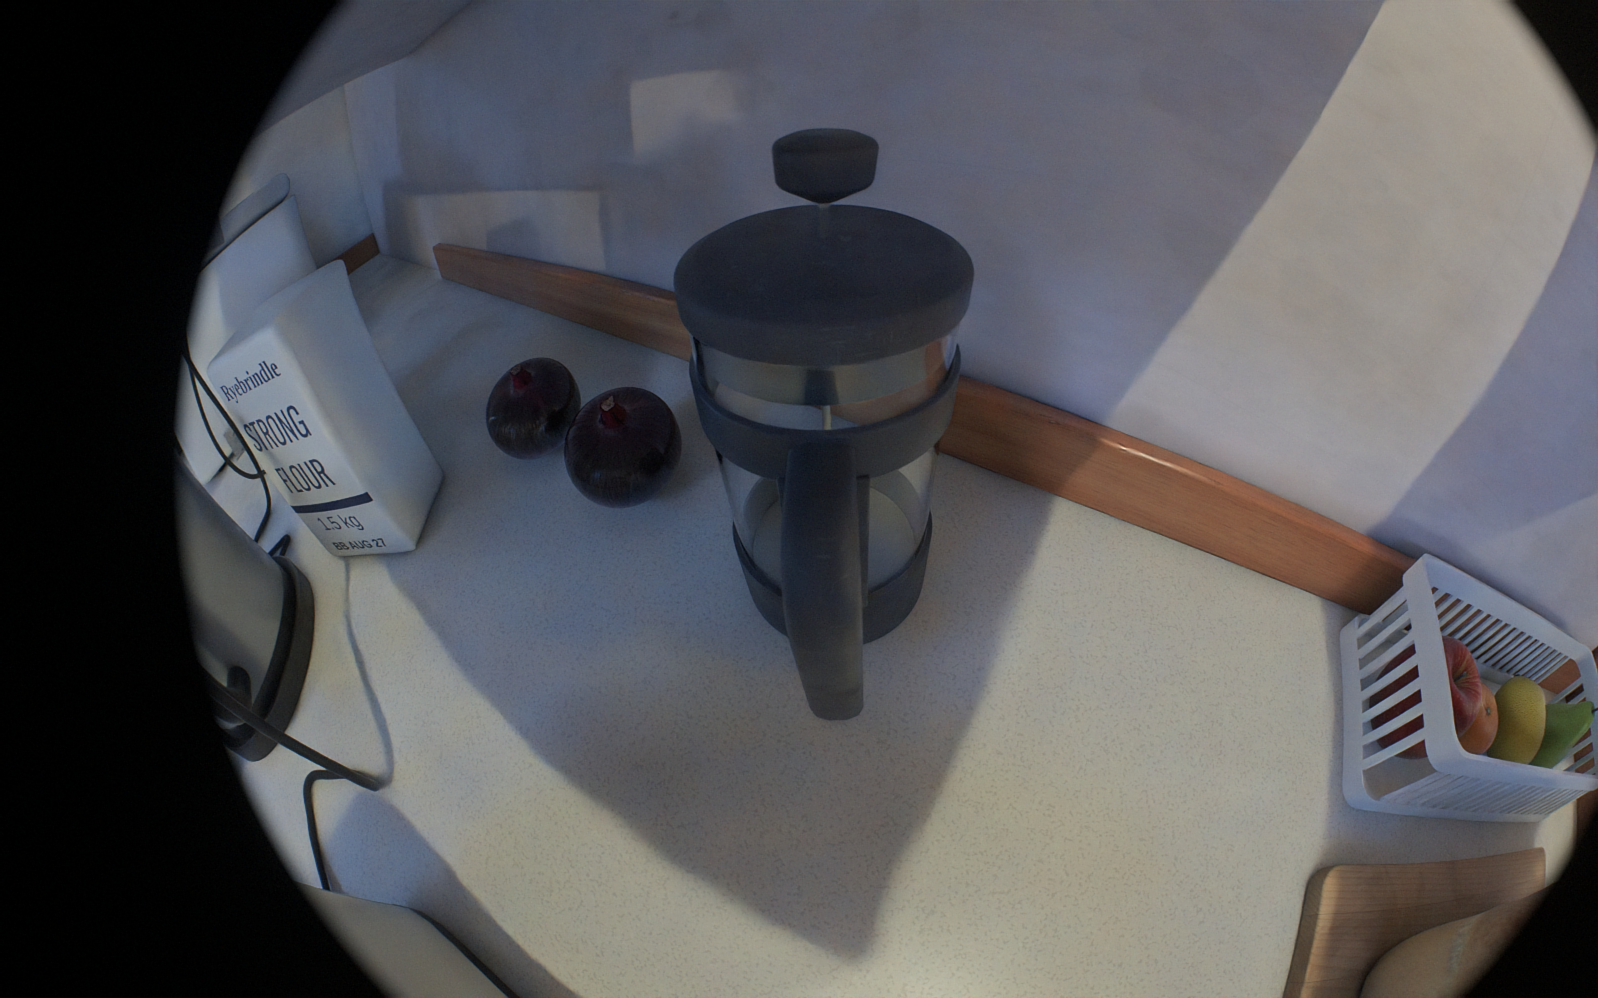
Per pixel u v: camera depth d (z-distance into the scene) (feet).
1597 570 0.501
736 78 0.806
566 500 0.973
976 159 0.785
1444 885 0.403
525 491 0.971
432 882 0.371
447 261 1.628
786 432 0.482
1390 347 0.651
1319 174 0.551
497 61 0.886
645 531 0.951
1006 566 0.991
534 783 0.571
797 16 0.684
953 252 0.507
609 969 0.396
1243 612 0.950
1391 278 0.582
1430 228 0.490
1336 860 0.555
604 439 0.869
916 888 0.577
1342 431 0.795
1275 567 0.987
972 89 0.700
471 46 0.853
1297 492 0.926
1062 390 1.030
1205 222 0.696
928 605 0.916
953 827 0.647
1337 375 0.738
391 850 0.368
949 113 0.743
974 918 0.548
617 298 1.286
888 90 0.747
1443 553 0.805
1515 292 0.437
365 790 0.415
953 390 0.575
